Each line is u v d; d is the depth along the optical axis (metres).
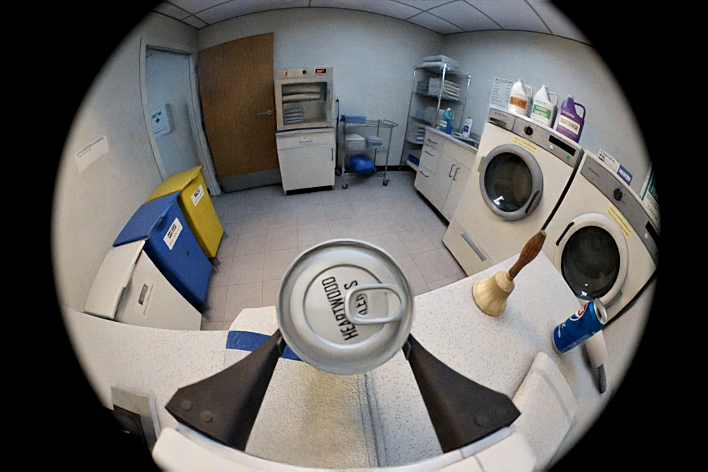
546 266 0.320
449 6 0.639
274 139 1.947
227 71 1.164
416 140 2.318
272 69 1.353
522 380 0.144
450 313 0.250
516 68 0.815
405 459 0.095
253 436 0.099
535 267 0.318
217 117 1.489
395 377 0.182
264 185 2.315
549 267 0.317
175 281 0.747
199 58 0.877
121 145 0.403
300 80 1.279
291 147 1.726
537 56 0.515
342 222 1.820
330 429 0.124
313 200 2.091
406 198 2.248
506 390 0.141
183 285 0.789
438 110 1.681
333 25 1.198
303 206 1.993
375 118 2.227
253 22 0.886
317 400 0.150
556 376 0.104
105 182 0.328
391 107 2.154
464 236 1.328
